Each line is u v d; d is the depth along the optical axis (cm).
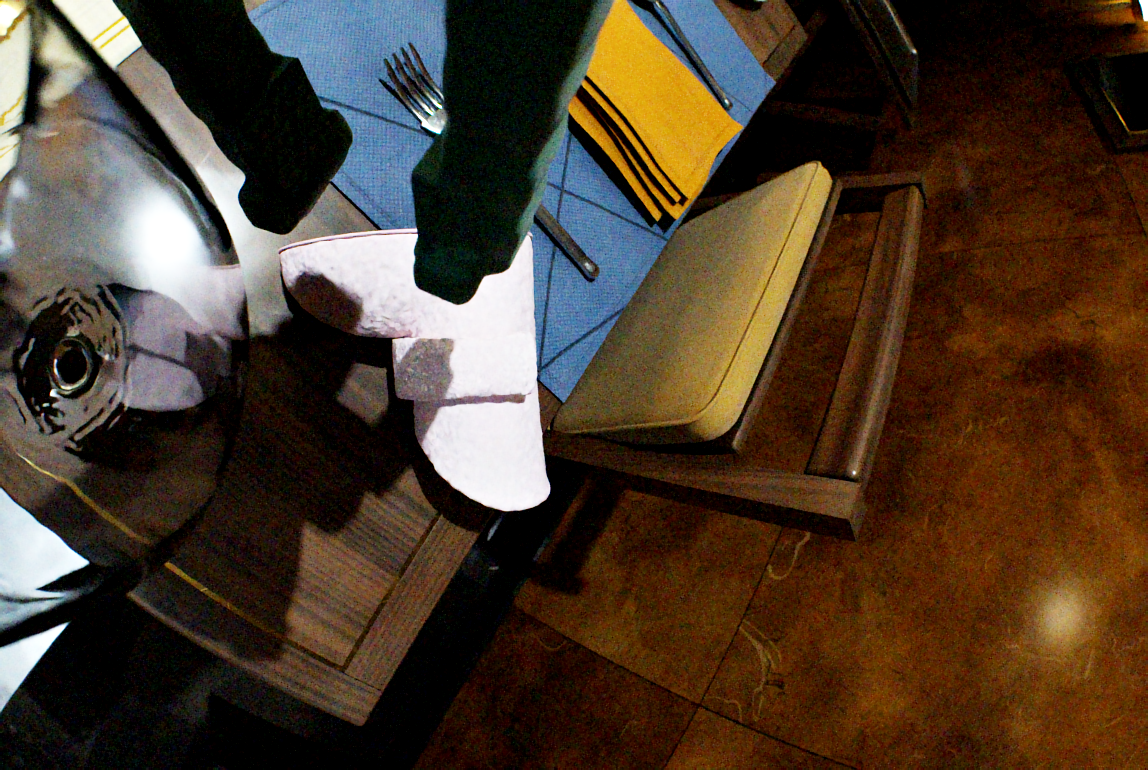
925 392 70.4
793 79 204.7
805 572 66.3
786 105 110.1
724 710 59.8
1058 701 32.7
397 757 87.9
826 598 61.6
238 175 19.2
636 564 88.2
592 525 102.7
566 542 104.3
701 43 40.8
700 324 42.4
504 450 21.7
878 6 94.6
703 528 84.0
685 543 84.3
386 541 24.5
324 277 18.8
